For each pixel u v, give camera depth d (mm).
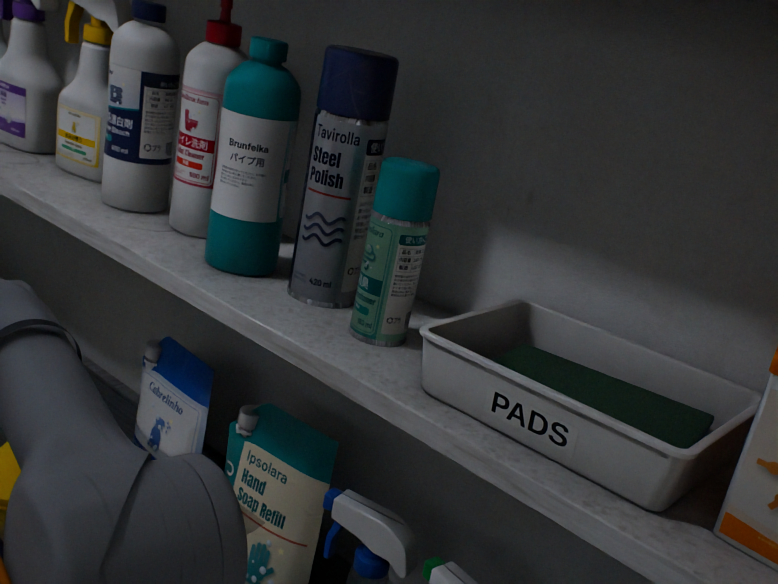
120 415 1228
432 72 811
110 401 1241
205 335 1103
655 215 688
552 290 757
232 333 1066
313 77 914
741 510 522
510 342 738
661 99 673
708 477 608
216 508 323
